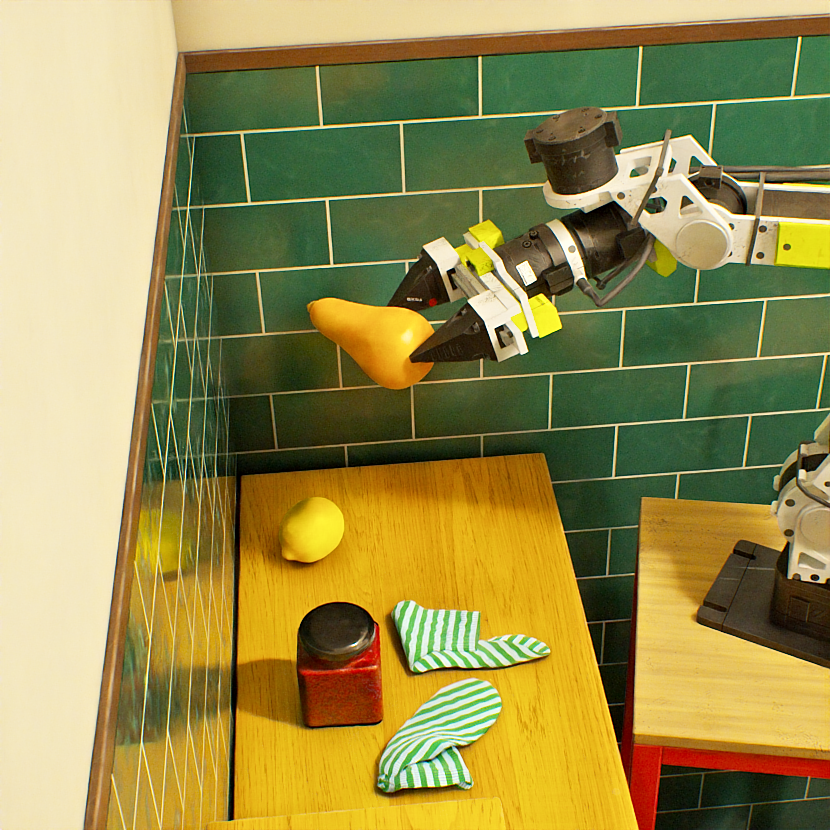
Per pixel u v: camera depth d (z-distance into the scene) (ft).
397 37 4.393
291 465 5.295
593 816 4.005
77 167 2.450
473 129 4.572
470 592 4.731
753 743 4.272
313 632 4.143
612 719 6.258
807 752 4.264
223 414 4.803
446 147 4.600
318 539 4.750
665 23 4.430
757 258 3.867
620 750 6.382
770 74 4.549
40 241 2.092
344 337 4.012
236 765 4.184
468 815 3.381
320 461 5.296
